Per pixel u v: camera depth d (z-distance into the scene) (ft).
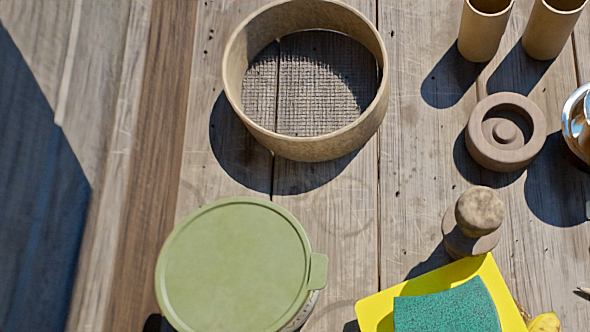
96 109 1.401
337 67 1.797
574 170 1.681
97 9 1.431
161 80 1.556
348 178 1.670
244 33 1.672
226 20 1.847
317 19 1.777
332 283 1.562
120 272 1.308
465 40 1.724
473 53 1.757
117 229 1.307
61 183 1.254
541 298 1.551
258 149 1.699
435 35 1.840
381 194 1.655
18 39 1.152
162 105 1.556
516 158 1.597
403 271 1.575
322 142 1.550
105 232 1.302
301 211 1.634
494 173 1.672
